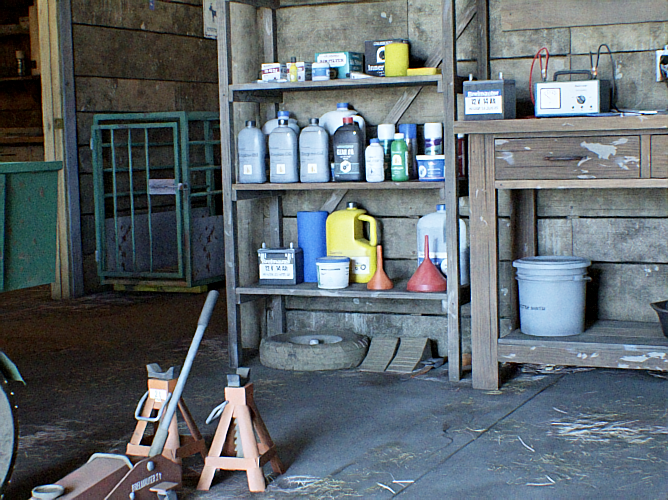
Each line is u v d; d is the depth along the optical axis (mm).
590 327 4286
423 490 2984
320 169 4510
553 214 4500
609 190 4408
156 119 7459
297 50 4866
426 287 4344
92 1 6997
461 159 4492
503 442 3423
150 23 7527
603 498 2878
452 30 4175
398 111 4694
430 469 3172
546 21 4423
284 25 4879
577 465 3168
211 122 8195
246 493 3000
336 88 4646
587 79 4404
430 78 4223
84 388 4342
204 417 3835
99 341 5363
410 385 4237
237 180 5020
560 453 3290
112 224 7084
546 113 4195
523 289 4174
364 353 4606
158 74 7615
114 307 6457
